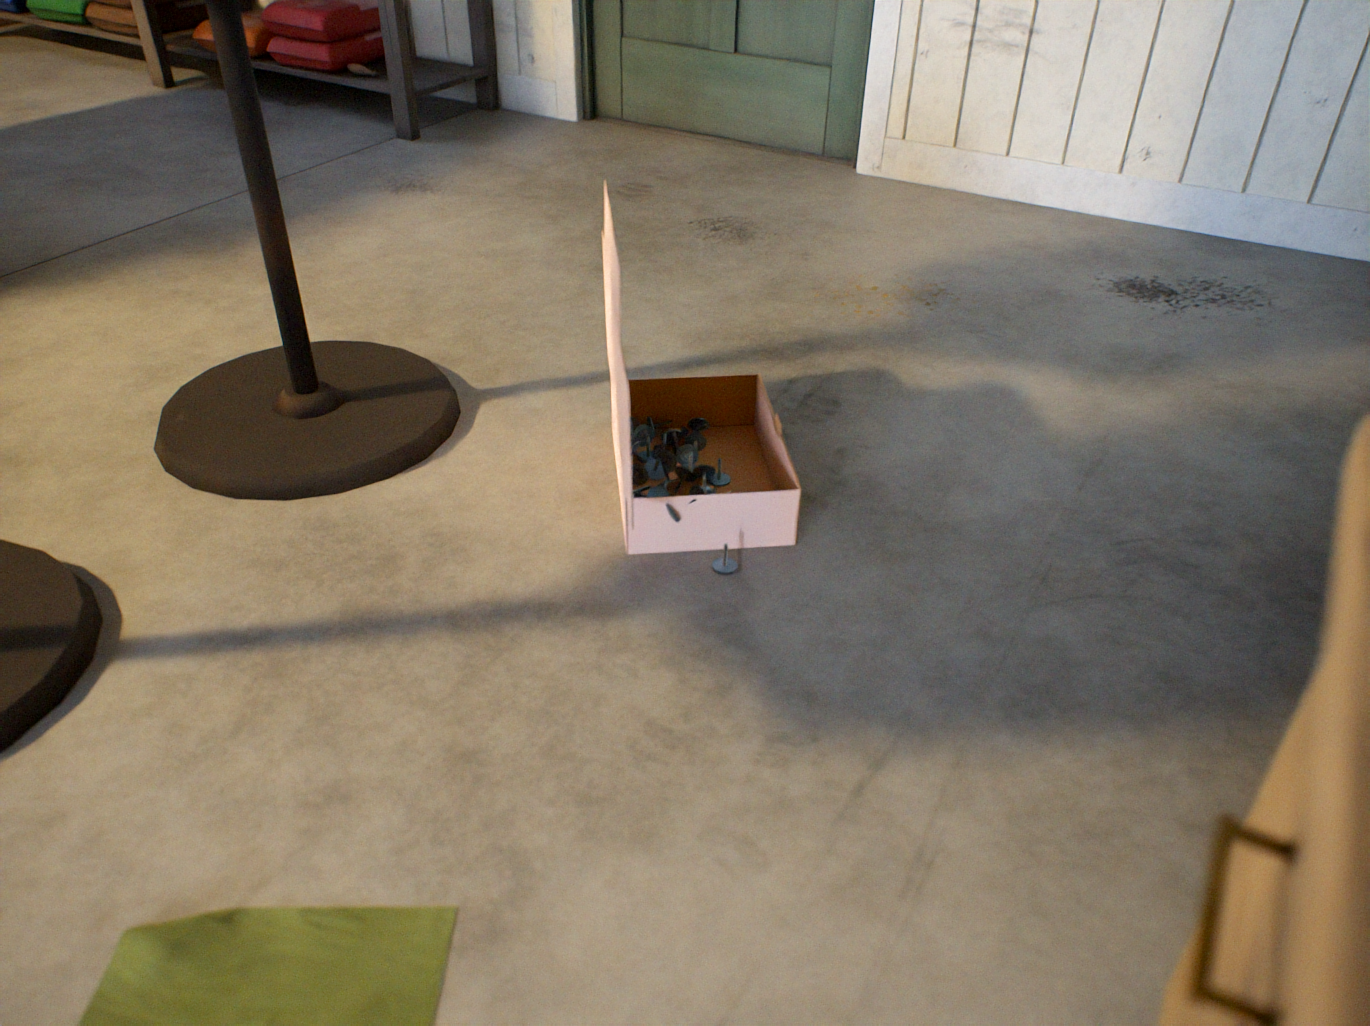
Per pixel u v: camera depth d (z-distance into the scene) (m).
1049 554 1.573
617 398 1.546
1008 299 2.315
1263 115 2.475
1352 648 0.461
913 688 1.341
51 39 4.082
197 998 0.995
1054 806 1.195
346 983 1.009
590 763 1.232
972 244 2.574
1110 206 2.721
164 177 2.852
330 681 1.334
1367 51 2.328
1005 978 1.026
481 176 2.919
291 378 1.794
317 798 1.186
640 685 1.337
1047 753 1.258
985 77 2.719
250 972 1.016
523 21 3.281
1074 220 2.717
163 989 1.002
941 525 1.628
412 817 1.166
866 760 1.244
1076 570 1.544
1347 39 2.334
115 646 1.379
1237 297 2.340
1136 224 2.700
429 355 2.055
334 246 2.491
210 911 1.070
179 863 1.115
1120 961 1.044
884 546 1.582
